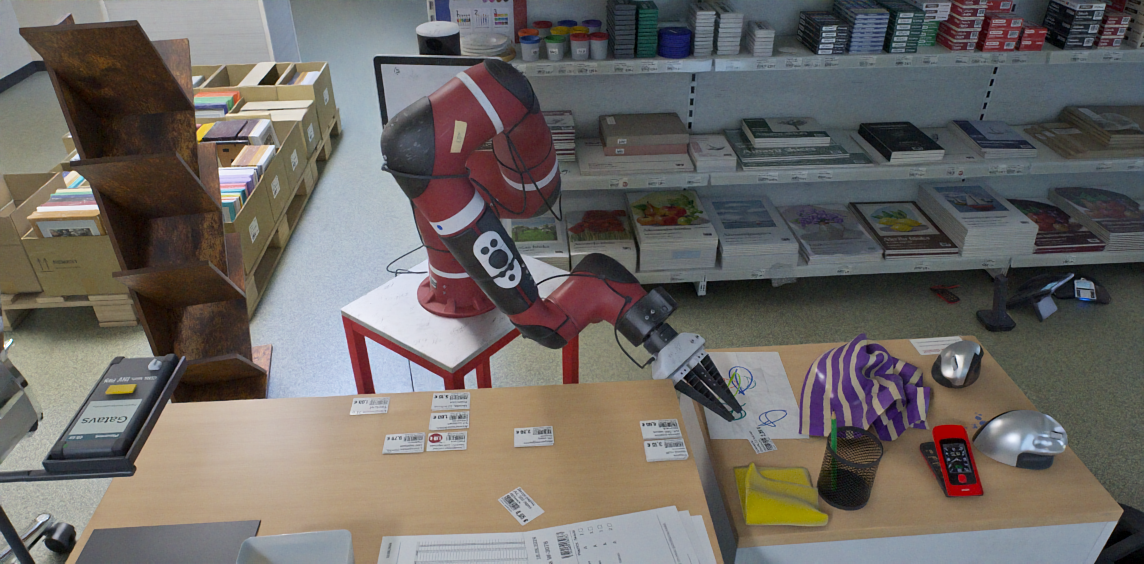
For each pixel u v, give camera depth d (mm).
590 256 1355
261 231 3149
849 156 2943
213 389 2591
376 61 1476
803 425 1311
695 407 1385
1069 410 2516
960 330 2894
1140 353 2770
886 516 1155
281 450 1137
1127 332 2878
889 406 1301
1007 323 2878
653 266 2985
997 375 1433
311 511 1040
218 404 1223
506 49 2663
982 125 3135
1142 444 2382
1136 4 2810
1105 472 2285
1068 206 3309
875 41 2743
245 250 2958
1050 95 3192
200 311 2452
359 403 1223
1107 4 2944
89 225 2716
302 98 4048
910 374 1401
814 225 3206
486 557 977
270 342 2844
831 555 1165
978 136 3035
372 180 4031
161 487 1075
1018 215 3111
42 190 2887
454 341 1622
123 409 832
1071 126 3153
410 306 1732
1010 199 3423
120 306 2885
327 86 4329
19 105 5050
